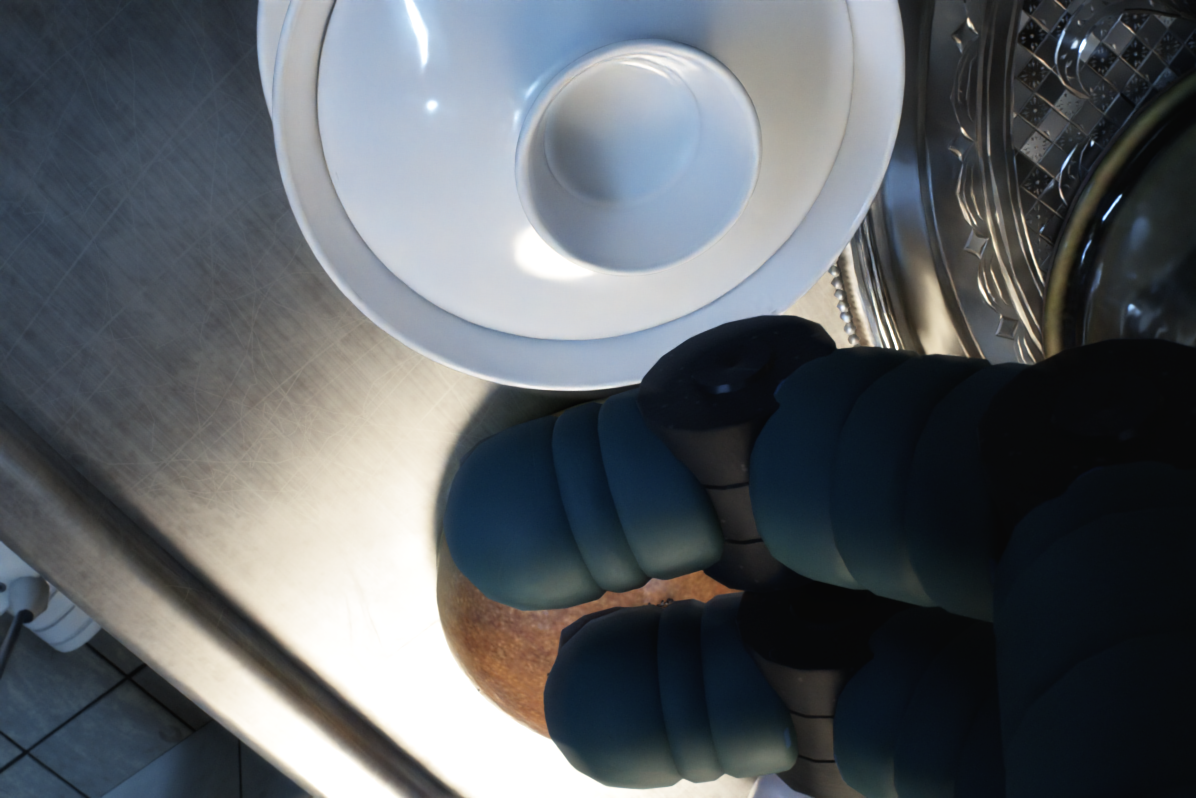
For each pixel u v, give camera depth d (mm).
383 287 234
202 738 1443
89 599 312
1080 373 87
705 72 199
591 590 106
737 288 250
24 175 275
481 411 323
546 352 247
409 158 217
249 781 1343
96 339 295
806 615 106
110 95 271
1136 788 59
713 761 108
